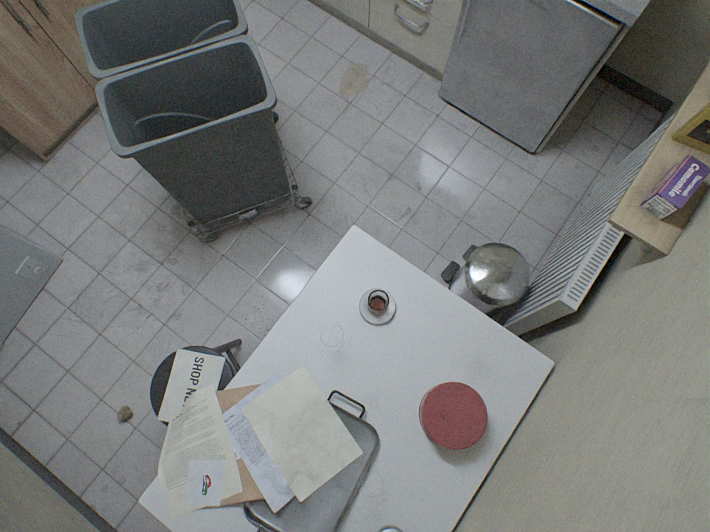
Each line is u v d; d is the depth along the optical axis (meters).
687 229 1.186
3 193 2.348
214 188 1.843
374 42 2.567
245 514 1.279
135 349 2.150
